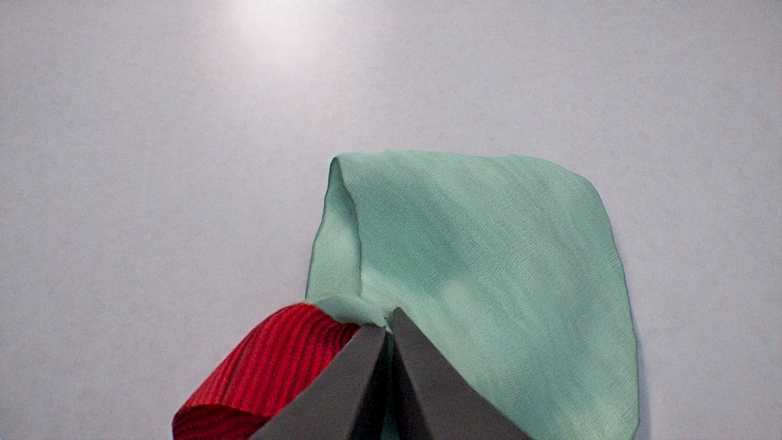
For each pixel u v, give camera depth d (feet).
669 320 0.486
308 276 0.446
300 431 0.249
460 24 0.686
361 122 0.594
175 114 0.590
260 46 0.651
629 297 0.496
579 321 0.435
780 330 0.485
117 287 0.482
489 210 0.439
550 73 0.646
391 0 0.705
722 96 0.636
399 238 0.455
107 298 0.476
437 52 0.657
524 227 0.440
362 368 0.308
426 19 0.688
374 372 0.313
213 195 0.537
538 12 0.704
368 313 0.366
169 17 0.671
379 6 0.698
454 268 0.441
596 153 0.584
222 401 0.326
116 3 0.680
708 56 0.671
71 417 0.424
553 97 0.625
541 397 0.406
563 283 0.438
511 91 0.628
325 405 0.270
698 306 0.494
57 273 0.487
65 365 0.445
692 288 0.503
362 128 0.590
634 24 0.698
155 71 0.622
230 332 0.464
